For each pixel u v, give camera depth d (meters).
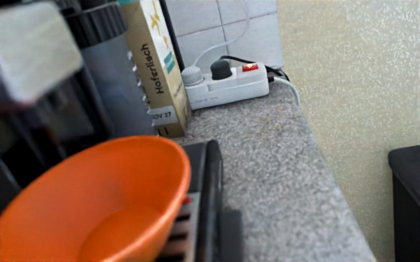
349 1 0.504
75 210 0.218
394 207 0.657
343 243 0.222
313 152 0.323
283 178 0.299
